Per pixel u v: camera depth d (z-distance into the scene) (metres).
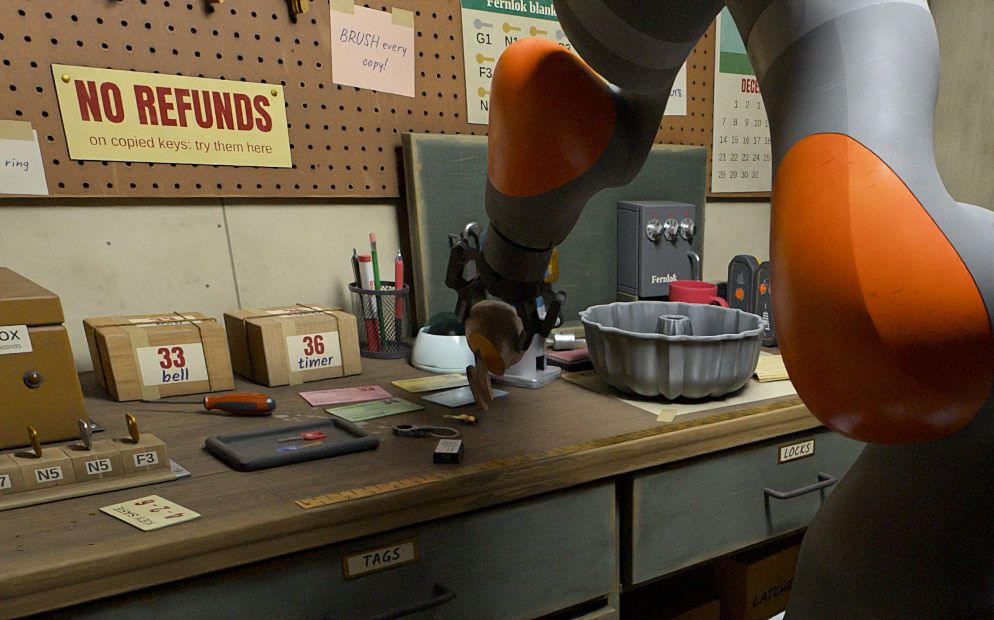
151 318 1.246
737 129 1.928
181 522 0.907
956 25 2.171
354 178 1.448
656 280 1.762
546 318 1.223
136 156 1.246
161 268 1.329
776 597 1.843
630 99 1.052
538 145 1.001
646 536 1.311
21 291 1.011
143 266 1.313
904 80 0.687
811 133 0.691
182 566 0.888
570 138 1.002
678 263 1.785
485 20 1.502
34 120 1.165
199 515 0.919
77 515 0.903
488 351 1.250
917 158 0.677
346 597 1.025
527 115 0.981
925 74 0.703
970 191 2.261
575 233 1.687
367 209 1.496
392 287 1.504
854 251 0.654
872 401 0.677
